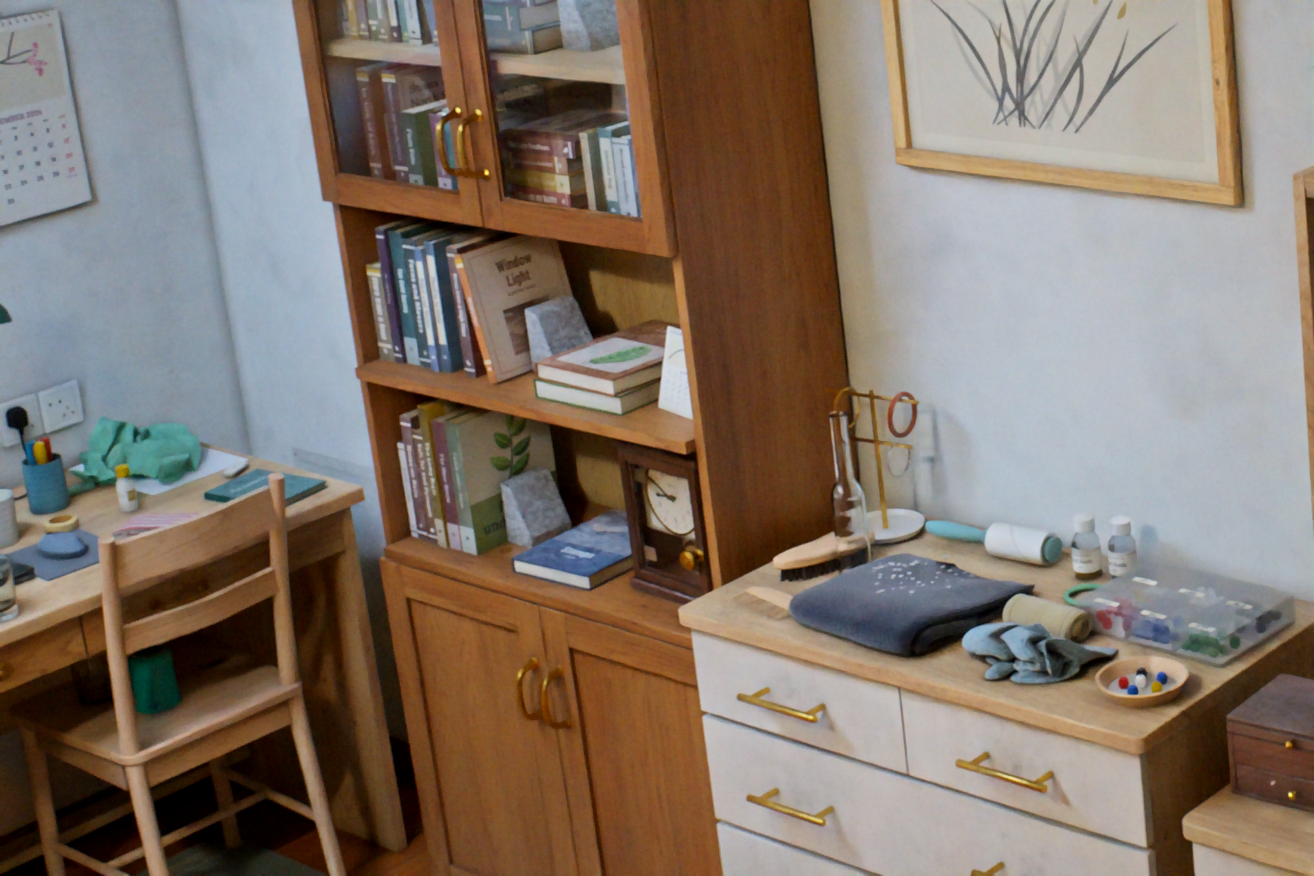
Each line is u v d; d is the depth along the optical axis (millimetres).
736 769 3772
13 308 4783
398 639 4441
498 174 3952
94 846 4960
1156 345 3668
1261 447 3596
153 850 4360
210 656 4713
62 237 4850
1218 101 3466
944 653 3527
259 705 4505
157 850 4364
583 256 4386
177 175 5037
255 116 4924
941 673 3465
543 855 4347
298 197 4901
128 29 4921
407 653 4435
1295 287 3491
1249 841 3176
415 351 4298
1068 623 3509
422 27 4099
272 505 4445
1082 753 3320
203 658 4707
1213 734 3385
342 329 4919
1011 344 3842
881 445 4070
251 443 5225
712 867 4061
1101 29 3573
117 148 4926
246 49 4888
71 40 4827
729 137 3816
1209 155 3512
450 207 4041
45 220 4819
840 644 3582
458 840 4499
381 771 4815
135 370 5001
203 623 4370
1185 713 3307
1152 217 3615
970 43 3729
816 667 3602
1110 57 3576
